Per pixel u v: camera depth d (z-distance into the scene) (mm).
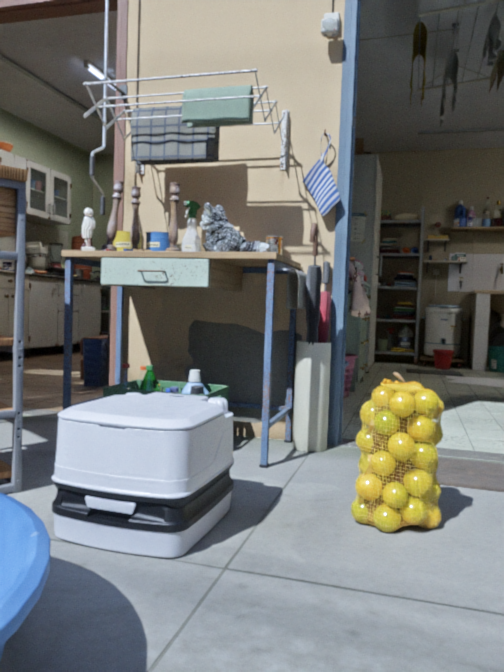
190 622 1073
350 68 2439
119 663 943
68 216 6568
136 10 2701
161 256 2186
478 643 1038
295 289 2368
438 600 1188
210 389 2512
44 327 5916
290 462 2216
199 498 1427
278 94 2532
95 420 1365
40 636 1012
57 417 2907
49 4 2852
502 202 6617
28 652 964
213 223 2256
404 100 5236
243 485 1908
